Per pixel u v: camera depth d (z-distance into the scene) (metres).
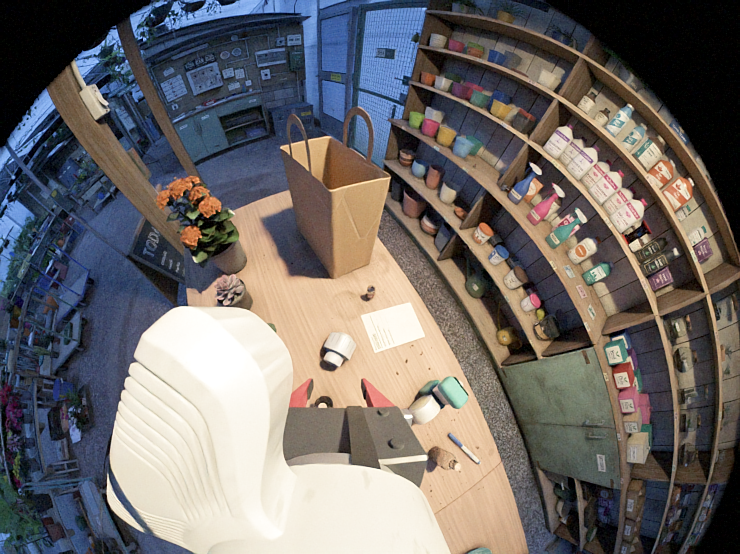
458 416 0.425
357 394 0.427
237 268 0.466
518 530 0.343
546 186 0.624
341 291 0.484
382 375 0.440
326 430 0.083
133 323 1.340
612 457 0.478
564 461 0.845
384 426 0.086
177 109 1.118
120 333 1.309
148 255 0.799
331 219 0.297
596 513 0.612
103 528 0.627
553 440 0.934
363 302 0.480
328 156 0.349
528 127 0.403
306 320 0.461
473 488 0.381
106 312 1.349
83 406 1.052
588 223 0.515
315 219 0.357
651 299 0.259
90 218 1.834
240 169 1.953
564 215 0.627
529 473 1.212
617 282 0.489
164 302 1.413
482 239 1.058
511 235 1.048
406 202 1.494
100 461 0.966
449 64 0.440
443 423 0.420
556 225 0.667
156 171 2.106
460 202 1.233
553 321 0.861
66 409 0.989
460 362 1.427
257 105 1.594
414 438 0.076
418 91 0.710
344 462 0.056
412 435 0.078
